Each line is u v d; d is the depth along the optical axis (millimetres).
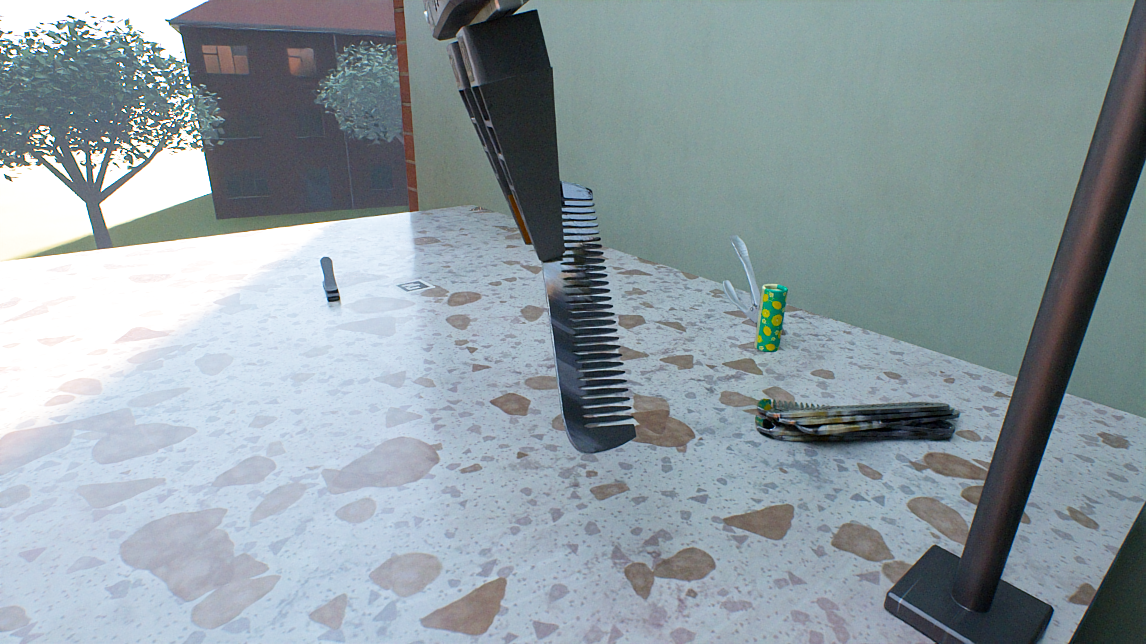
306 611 318
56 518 379
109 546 358
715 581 343
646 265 921
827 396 549
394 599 327
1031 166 631
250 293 766
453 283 821
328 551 358
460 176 1502
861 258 787
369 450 455
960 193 685
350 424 487
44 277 806
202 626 308
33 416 488
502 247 998
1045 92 609
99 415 491
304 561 350
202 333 648
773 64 820
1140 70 222
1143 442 489
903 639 310
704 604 328
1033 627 304
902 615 319
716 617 320
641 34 979
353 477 424
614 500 407
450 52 312
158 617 312
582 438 275
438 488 415
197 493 404
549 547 365
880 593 338
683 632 311
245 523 379
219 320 682
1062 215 620
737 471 441
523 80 253
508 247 999
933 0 664
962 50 654
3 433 464
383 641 302
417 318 701
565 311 302
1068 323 256
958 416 499
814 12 764
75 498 397
